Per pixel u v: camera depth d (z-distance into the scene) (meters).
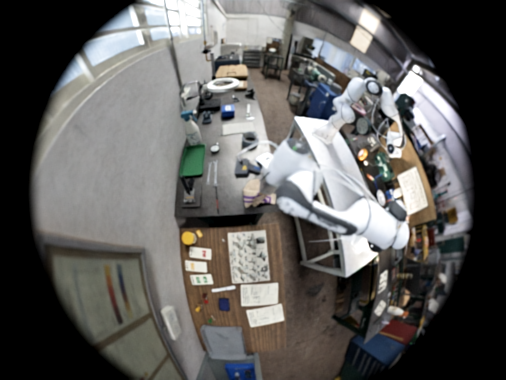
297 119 1.017
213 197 0.719
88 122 0.093
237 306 0.566
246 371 0.269
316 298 1.188
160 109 0.458
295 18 1.239
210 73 1.330
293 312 1.120
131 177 0.328
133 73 0.178
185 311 0.475
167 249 0.531
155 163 0.493
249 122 0.940
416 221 0.536
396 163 0.836
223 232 0.724
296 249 1.433
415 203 0.532
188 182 0.676
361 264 0.609
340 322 0.820
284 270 1.339
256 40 2.343
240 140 0.869
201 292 0.582
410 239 0.650
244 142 0.821
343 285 1.151
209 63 1.159
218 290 0.585
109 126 0.178
